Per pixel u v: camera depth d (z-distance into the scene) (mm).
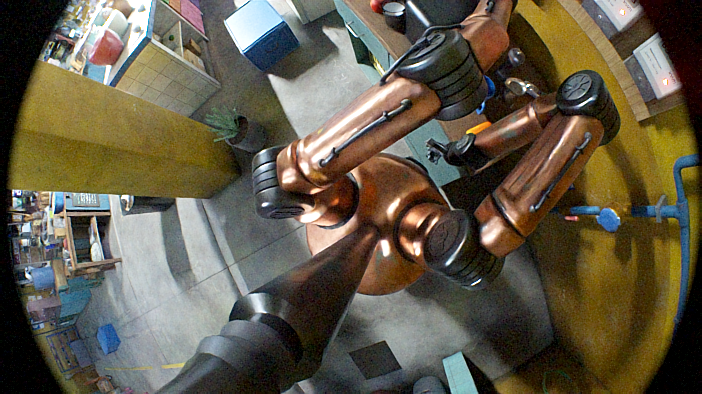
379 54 809
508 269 1320
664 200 228
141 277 1910
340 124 289
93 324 2443
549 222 965
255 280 1618
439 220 391
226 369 52
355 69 1518
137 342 2002
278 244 1587
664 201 228
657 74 127
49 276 1124
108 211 2059
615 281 515
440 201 522
